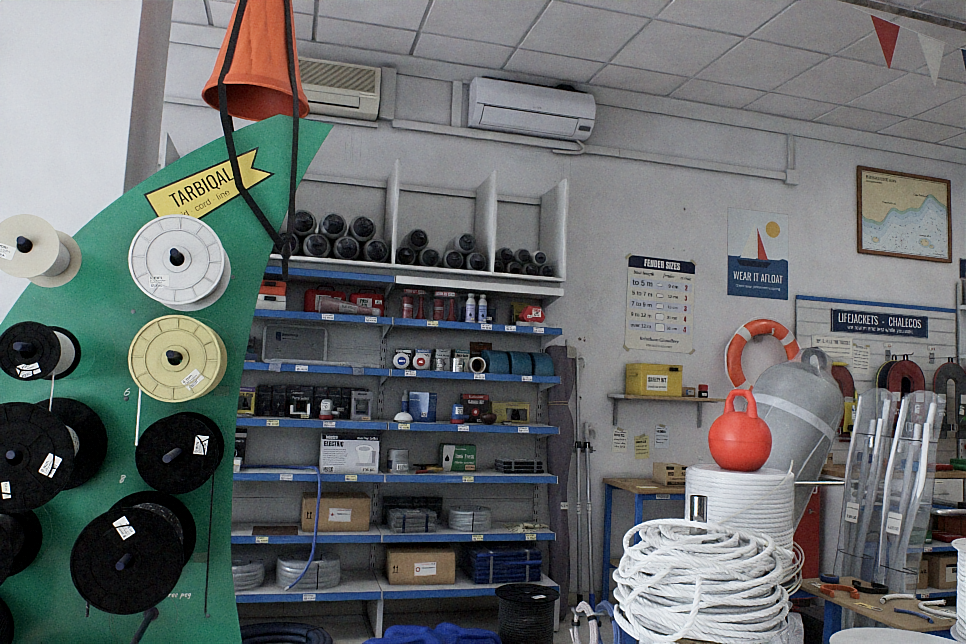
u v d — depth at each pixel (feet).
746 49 13.447
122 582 6.089
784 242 16.744
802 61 13.793
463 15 12.697
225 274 7.035
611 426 15.308
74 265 6.582
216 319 7.479
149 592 6.139
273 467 12.901
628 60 14.166
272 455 13.345
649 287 15.746
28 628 6.827
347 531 12.784
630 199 15.784
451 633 11.681
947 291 17.949
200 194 7.517
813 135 17.113
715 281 16.199
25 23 7.356
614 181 15.713
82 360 7.119
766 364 16.403
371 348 13.952
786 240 16.762
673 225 16.017
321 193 14.025
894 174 17.671
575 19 12.657
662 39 13.235
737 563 5.535
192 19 13.164
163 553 6.181
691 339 15.929
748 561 5.559
